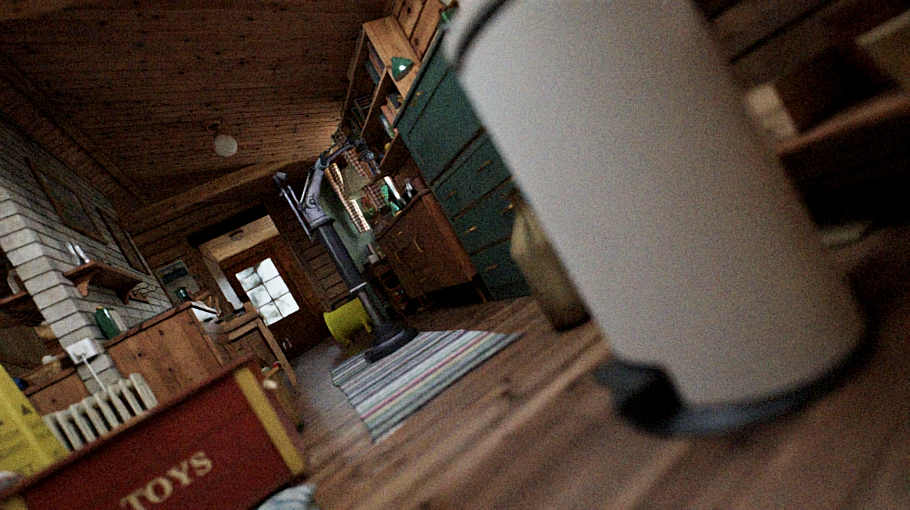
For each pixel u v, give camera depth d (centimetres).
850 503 40.6
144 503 112.8
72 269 207.4
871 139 108.3
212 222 506.6
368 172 366.1
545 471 70.1
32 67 235.5
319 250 544.9
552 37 55.8
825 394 54.2
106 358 200.7
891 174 107.2
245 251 792.0
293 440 135.2
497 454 83.2
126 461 112.9
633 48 54.0
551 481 66.9
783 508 43.6
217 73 279.9
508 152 69.7
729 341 56.9
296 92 325.7
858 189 112.4
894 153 106.0
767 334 55.6
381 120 298.9
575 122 57.6
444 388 137.8
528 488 68.3
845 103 95.9
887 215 88.6
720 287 55.9
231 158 409.6
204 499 117.4
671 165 54.9
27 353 414.6
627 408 72.8
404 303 397.9
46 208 235.4
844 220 94.1
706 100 54.9
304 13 246.4
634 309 62.6
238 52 265.0
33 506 105.3
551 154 61.4
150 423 116.0
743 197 54.9
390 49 251.2
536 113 60.3
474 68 65.4
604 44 54.3
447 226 245.2
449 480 83.5
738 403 58.3
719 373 58.5
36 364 416.0
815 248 57.8
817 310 55.8
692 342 59.0
